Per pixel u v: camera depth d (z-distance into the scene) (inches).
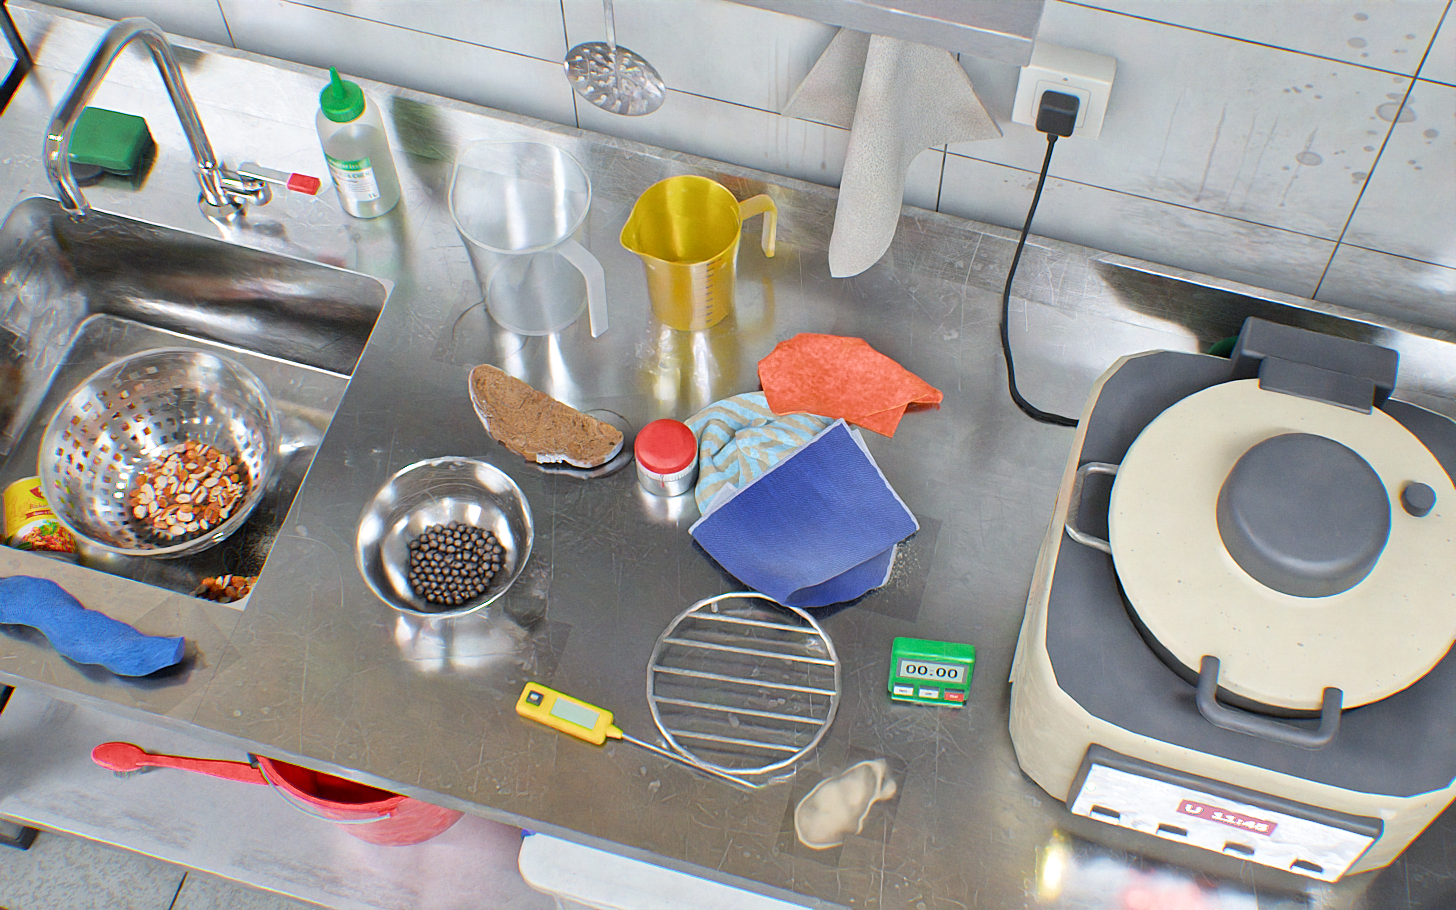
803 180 78.97
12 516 81.08
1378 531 60.10
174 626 71.38
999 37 52.37
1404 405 67.76
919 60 68.15
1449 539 62.42
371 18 77.53
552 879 84.99
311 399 87.43
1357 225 71.92
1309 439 61.74
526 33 75.62
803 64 72.63
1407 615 60.85
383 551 71.96
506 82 78.76
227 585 82.26
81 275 86.74
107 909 97.87
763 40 72.06
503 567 72.44
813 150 77.04
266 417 83.29
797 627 71.05
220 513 83.83
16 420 85.64
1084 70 67.37
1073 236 77.27
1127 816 65.33
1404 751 61.09
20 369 84.92
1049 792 67.76
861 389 76.93
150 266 84.30
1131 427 67.02
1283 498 60.52
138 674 69.52
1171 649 60.66
